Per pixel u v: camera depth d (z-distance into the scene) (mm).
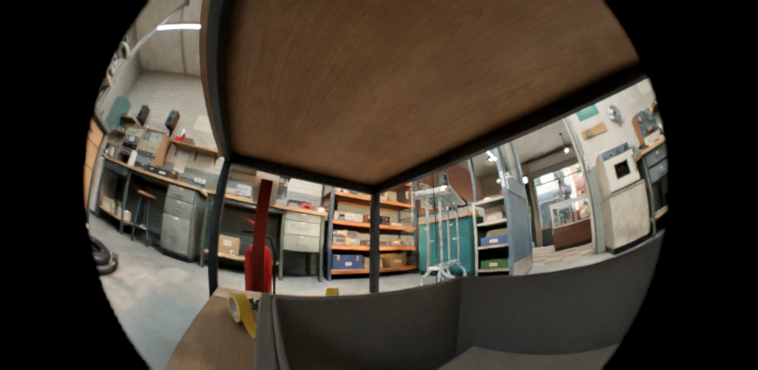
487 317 212
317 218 2206
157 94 1288
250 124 484
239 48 235
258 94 374
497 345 171
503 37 216
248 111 427
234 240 1651
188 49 1278
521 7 139
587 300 83
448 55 290
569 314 98
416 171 785
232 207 2010
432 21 224
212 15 116
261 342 60
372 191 1015
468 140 577
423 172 750
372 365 162
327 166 795
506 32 203
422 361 193
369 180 951
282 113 457
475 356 147
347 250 2897
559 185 2965
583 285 99
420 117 487
